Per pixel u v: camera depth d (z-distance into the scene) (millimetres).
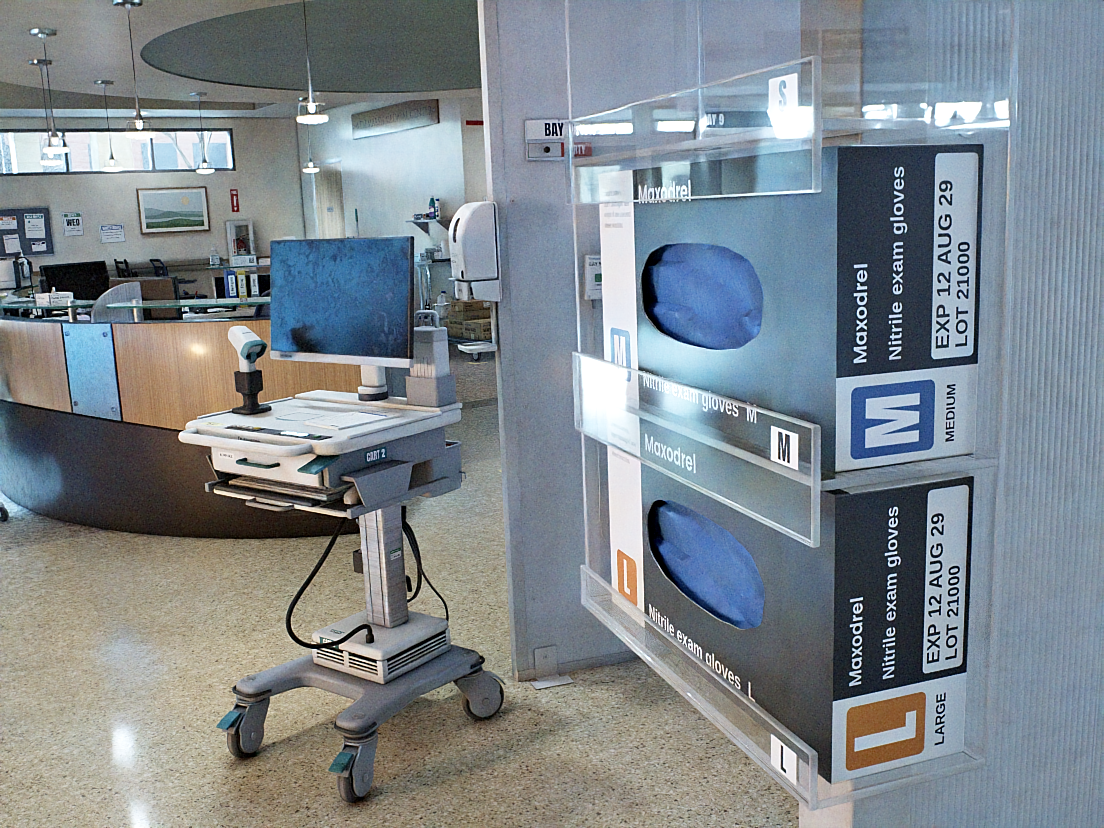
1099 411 590
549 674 3298
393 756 2844
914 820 595
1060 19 539
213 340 4702
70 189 13276
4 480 5801
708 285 522
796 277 435
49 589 4284
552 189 3054
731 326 509
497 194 3002
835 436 421
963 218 423
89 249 13495
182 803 2648
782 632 475
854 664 442
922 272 421
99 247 13558
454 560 4444
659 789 2626
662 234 550
